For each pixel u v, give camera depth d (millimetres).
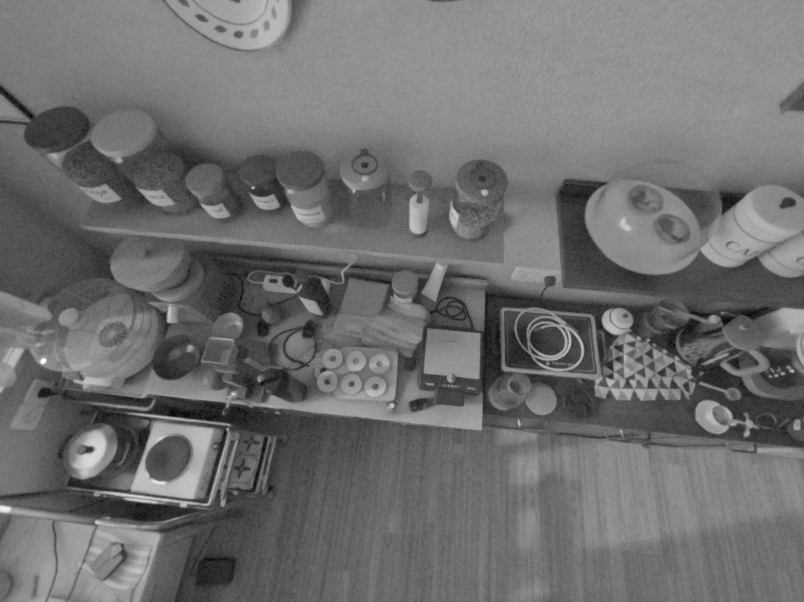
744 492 1847
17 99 789
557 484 1863
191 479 1266
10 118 828
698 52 562
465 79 641
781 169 747
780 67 570
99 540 1145
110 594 1092
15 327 1131
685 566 1725
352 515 1811
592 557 1740
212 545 1763
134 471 1332
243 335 1265
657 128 690
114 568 1099
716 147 715
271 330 1272
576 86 632
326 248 838
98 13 603
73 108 731
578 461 1905
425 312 1257
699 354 1225
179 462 1278
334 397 1181
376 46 605
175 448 1296
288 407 1169
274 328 1275
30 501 1276
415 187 689
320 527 1792
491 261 822
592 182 828
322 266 1315
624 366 1298
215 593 1689
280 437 1849
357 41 601
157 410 1868
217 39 603
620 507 1822
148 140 705
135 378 1287
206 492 1305
